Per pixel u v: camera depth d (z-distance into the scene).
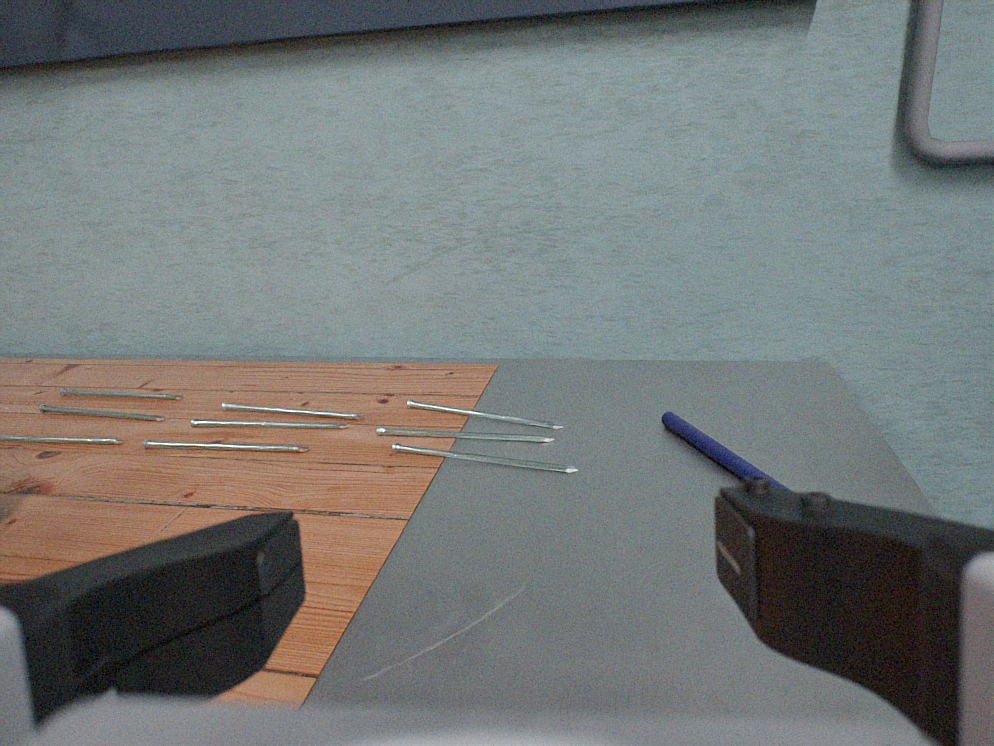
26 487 0.425
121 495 0.409
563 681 0.257
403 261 0.609
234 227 0.629
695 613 0.288
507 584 0.313
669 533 0.343
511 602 0.301
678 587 0.304
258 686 0.261
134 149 0.621
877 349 0.558
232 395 0.556
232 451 0.458
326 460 0.438
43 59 0.587
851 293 0.547
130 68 0.595
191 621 0.100
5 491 0.421
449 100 0.554
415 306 0.622
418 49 0.545
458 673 0.264
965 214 0.512
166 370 0.625
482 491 0.393
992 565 0.053
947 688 0.058
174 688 0.098
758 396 0.497
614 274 0.578
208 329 0.672
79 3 0.564
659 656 0.266
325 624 0.293
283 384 0.573
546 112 0.543
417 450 0.434
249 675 0.107
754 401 0.489
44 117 0.627
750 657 0.263
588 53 0.523
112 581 0.090
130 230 0.651
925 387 0.561
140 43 0.566
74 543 0.362
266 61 0.571
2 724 0.054
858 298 0.547
